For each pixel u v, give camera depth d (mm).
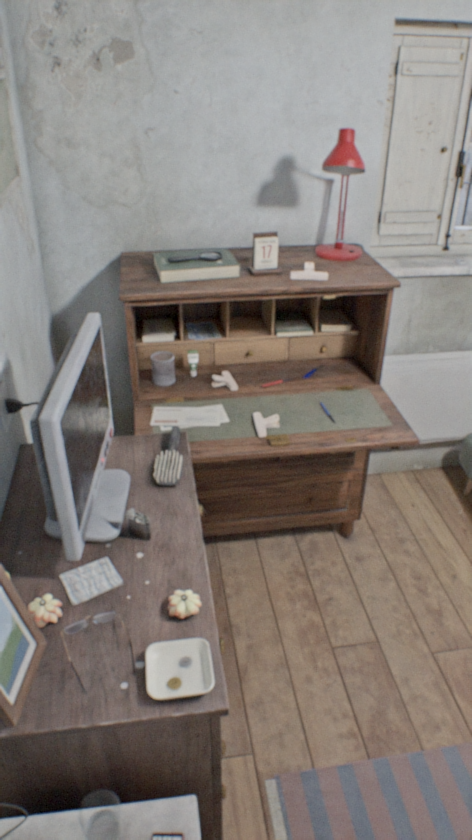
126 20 1860
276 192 2211
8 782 1028
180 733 1020
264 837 1592
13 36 1837
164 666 1043
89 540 1303
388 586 2361
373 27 1971
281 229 2286
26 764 1006
